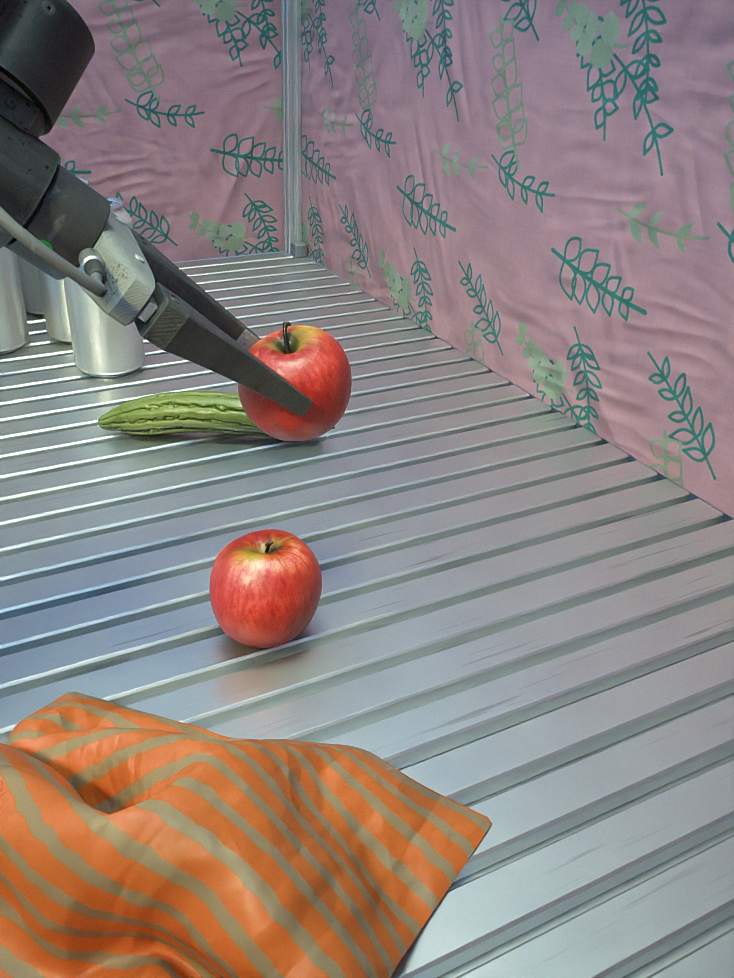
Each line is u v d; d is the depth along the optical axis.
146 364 0.898
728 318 0.645
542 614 0.579
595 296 0.762
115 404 0.823
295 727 0.476
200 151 1.161
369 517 0.662
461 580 0.597
